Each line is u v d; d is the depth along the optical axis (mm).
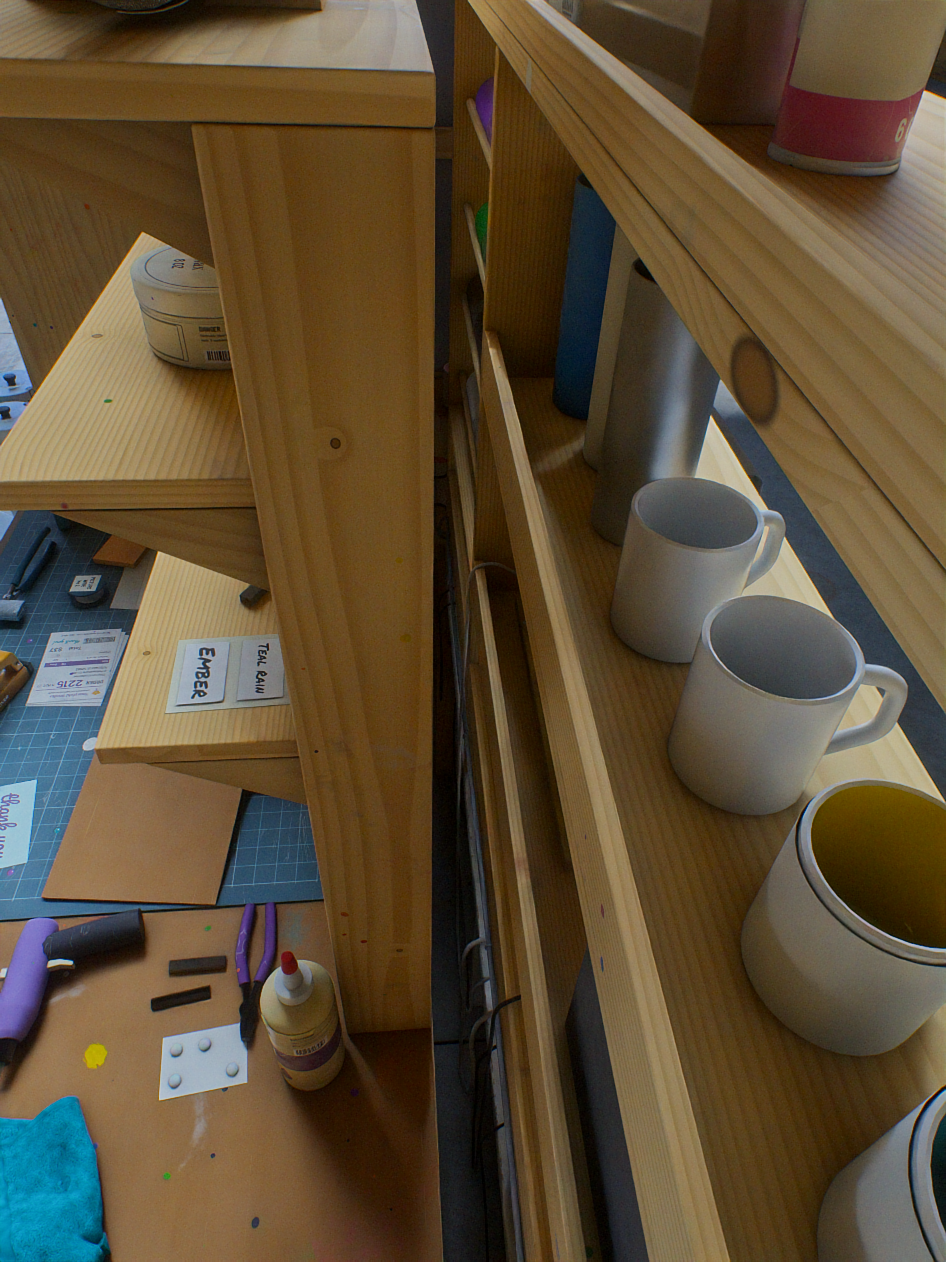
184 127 311
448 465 1487
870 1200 273
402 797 582
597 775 412
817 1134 341
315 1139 786
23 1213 713
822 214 282
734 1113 346
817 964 333
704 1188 283
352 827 602
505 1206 877
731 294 216
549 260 770
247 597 656
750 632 464
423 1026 861
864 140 314
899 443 146
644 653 542
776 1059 362
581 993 582
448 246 2136
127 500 420
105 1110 797
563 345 752
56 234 1354
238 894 966
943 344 141
